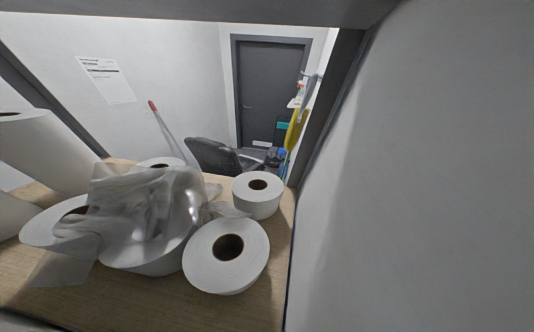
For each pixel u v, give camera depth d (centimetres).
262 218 33.2
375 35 16.7
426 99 7.4
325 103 25.3
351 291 9.1
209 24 158.4
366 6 12.7
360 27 17.7
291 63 193.1
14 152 25.0
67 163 30.0
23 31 60.5
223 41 182.0
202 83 172.4
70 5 18.7
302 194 35.5
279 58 191.6
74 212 23.1
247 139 298.3
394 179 8.1
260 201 27.1
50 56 68.3
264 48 187.1
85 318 18.8
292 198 40.0
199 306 20.5
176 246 19.3
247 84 222.2
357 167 12.5
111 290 21.3
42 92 35.5
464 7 6.8
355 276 9.1
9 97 61.4
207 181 43.4
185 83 148.3
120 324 18.6
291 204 38.1
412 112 8.1
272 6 14.2
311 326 12.9
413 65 9.1
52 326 18.6
